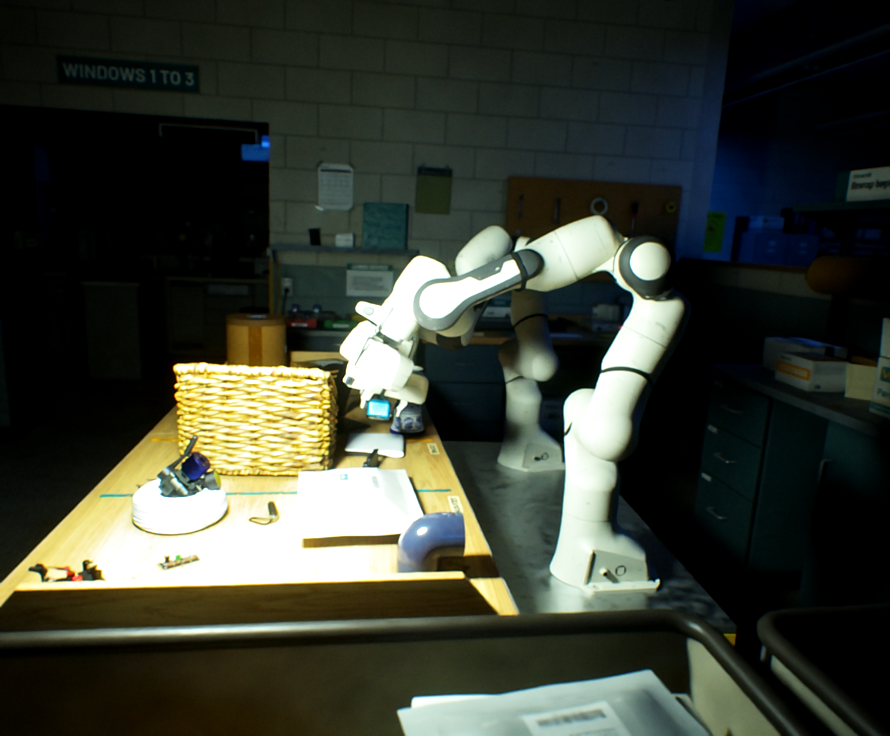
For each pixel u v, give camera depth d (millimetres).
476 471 2003
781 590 2847
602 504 1332
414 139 4232
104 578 1049
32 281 4532
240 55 3994
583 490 1333
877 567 2106
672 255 1206
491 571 1152
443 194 4328
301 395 1502
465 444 2259
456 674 913
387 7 4048
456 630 888
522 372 1977
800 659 846
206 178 11620
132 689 854
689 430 4185
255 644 852
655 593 1346
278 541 1227
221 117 4052
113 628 932
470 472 1992
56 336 6779
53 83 3891
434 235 4377
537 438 2042
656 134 4435
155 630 842
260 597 952
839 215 3003
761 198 8069
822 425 2702
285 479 1533
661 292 1239
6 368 4185
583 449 1374
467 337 1619
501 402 3975
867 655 996
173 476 1275
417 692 912
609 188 4447
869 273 2626
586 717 708
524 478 1962
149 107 3987
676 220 4556
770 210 8117
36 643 814
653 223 4539
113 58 3906
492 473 1992
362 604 976
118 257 6853
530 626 903
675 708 780
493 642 909
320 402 1509
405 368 1344
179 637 839
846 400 2437
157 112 3998
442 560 1183
